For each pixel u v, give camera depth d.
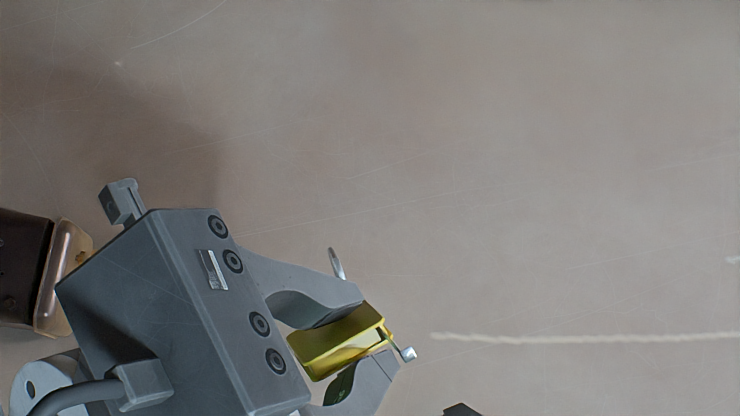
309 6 0.668
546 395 0.623
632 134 0.653
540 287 0.635
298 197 0.645
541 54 0.663
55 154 0.649
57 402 0.283
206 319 0.315
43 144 0.650
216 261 0.332
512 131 0.653
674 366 0.626
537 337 0.629
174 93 0.657
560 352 0.628
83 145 0.650
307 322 0.475
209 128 0.653
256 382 0.315
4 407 0.620
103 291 0.332
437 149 0.651
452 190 0.646
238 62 0.661
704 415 0.621
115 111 0.654
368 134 0.652
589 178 0.648
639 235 0.641
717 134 0.653
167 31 0.664
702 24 0.667
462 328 0.630
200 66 0.660
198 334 0.315
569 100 0.657
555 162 0.649
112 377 0.307
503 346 0.628
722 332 0.630
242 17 0.666
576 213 0.643
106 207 0.445
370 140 0.652
